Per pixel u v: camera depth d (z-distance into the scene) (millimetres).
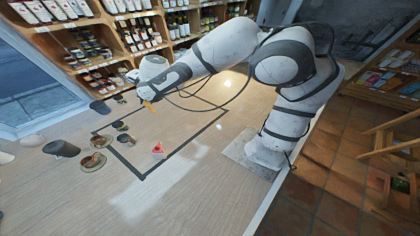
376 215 1188
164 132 873
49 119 1614
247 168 700
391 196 1202
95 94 1369
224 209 583
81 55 1082
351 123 1933
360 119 1987
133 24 1372
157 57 482
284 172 696
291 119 387
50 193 627
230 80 1310
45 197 616
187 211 578
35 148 793
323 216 1183
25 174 688
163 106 1048
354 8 2719
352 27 2919
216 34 285
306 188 1340
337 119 1988
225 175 683
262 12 2547
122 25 1306
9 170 703
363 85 2061
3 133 1330
